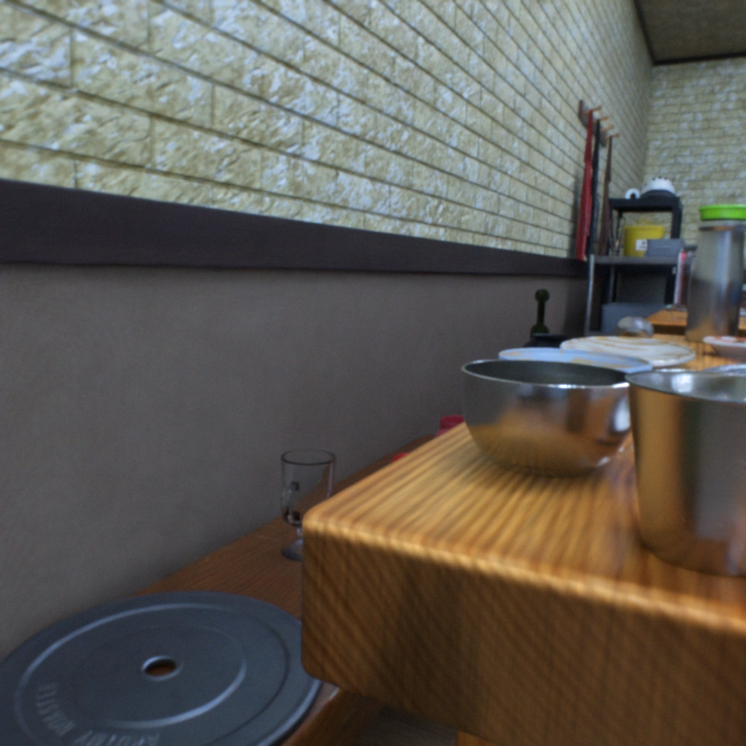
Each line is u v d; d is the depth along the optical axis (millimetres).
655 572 258
